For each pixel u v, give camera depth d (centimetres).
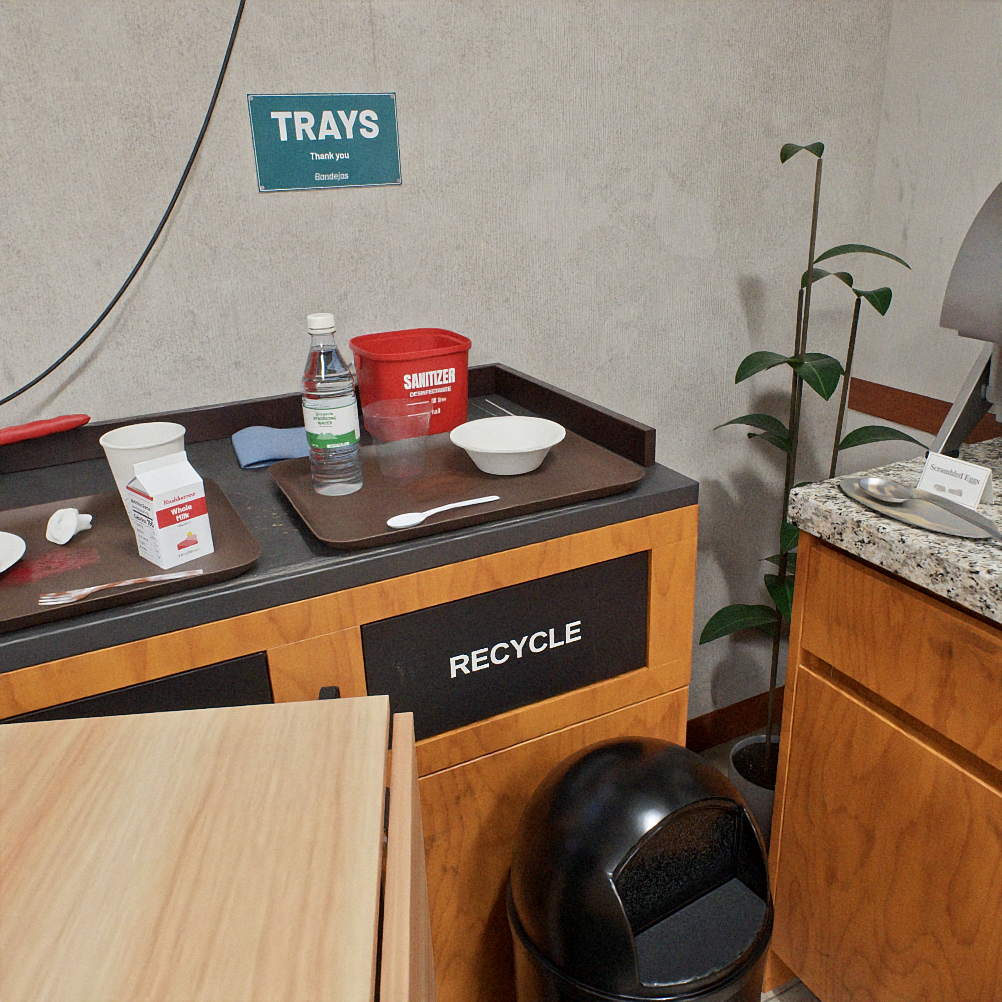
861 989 130.7
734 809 99.5
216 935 49.4
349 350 144.1
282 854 54.9
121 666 86.7
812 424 196.7
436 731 107.0
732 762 183.1
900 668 112.3
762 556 202.6
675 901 98.6
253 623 91.5
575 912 91.8
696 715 209.3
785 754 135.4
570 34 144.3
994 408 168.6
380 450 124.2
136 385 131.3
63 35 114.3
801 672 128.9
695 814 95.8
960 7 159.5
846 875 128.8
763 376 185.8
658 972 92.1
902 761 115.0
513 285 153.6
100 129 119.3
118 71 118.1
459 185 143.8
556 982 94.7
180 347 132.4
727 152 164.8
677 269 167.9
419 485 113.9
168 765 63.2
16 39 112.2
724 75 159.5
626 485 108.2
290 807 58.8
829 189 178.3
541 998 98.8
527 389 144.1
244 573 92.8
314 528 99.7
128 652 86.6
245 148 128.0
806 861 136.2
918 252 176.7
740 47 159.2
